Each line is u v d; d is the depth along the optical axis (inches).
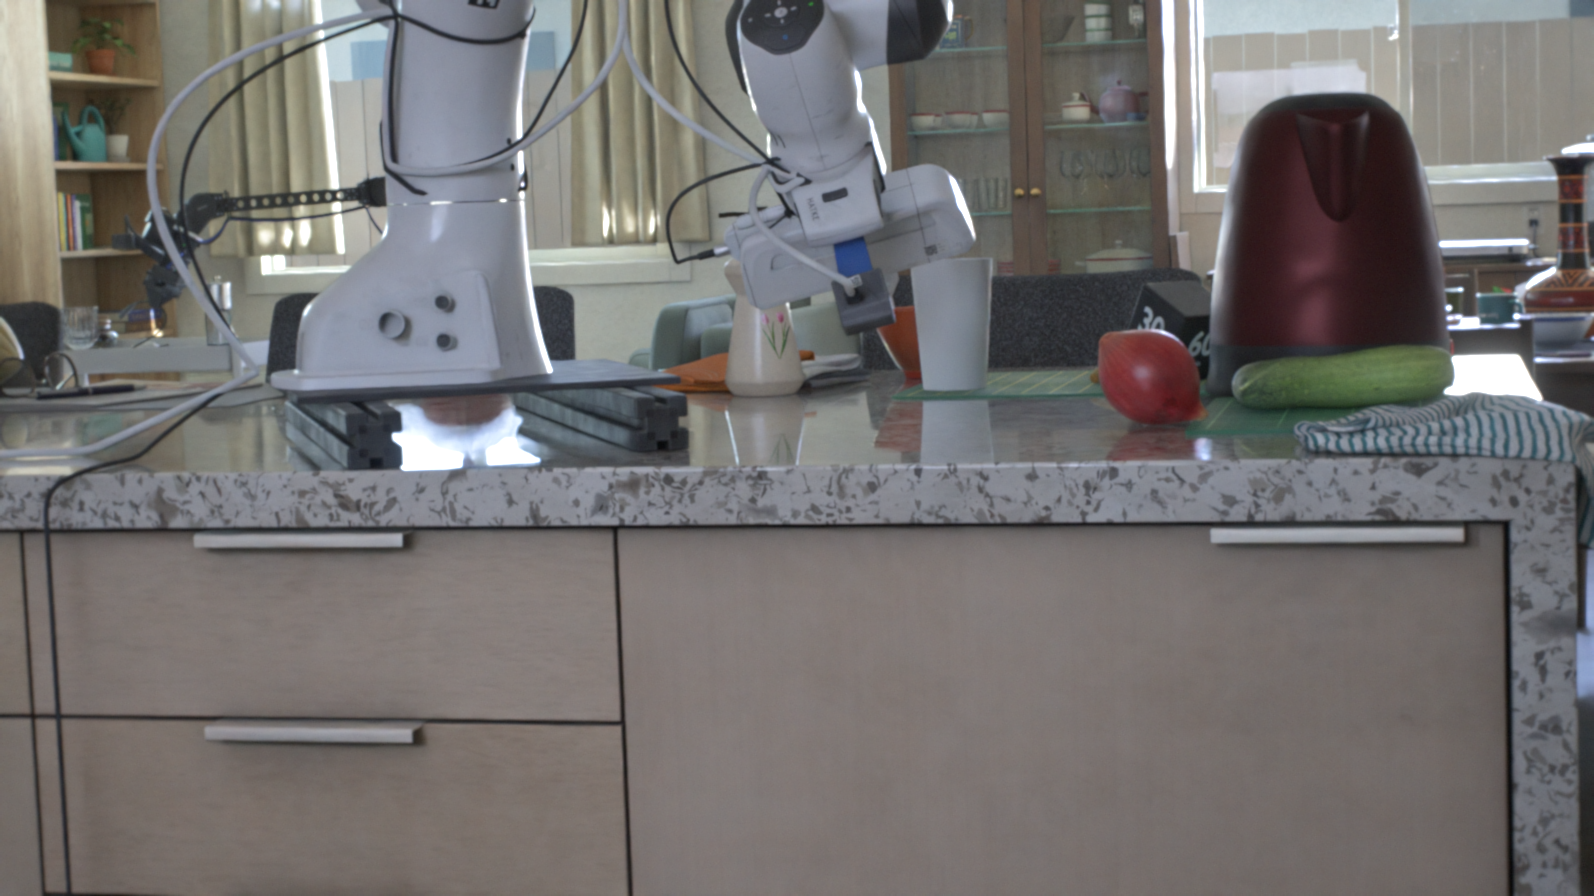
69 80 360.40
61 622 75.53
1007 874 69.57
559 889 72.64
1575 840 65.07
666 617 71.16
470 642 72.58
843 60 81.20
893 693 69.84
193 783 75.01
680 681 71.23
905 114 342.62
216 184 379.80
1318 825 67.49
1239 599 67.42
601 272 370.65
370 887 74.00
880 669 69.87
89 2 377.59
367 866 73.96
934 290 92.20
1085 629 68.45
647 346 370.72
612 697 71.74
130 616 74.99
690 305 297.46
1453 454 65.56
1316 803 67.45
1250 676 67.54
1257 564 67.23
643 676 71.47
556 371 83.71
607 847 72.19
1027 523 68.99
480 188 80.62
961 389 92.60
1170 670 68.02
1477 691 66.22
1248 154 84.81
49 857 76.34
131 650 75.08
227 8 376.11
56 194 355.71
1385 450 65.87
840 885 70.70
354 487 71.95
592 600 71.61
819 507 68.87
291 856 74.49
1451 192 342.08
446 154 80.24
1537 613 64.77
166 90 384.54
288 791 74.32
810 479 68.86
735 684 70.87
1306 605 67.03
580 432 81.78
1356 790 67.17
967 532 68.95
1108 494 67.02
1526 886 65.45
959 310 92.14
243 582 74.04
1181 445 70.47
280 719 74.44
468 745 72.88
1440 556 66.12
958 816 69.74
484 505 71.09
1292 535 66.09
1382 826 67.10
